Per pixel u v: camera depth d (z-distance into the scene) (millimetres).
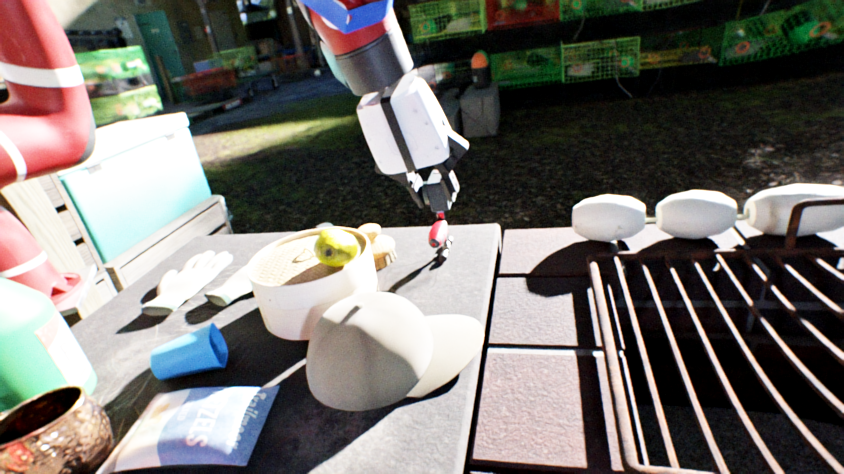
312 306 735
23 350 627
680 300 806
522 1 4226
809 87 3485
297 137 4778
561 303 754
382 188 2948
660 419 502
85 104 981
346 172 3387
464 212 2408
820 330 773
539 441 531
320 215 2687
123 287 1576
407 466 521
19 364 626
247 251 1121
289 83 10114
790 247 742
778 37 3961
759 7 3864
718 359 839
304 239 886
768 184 2161
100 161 1547
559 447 520
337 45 513
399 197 2755
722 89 3890
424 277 884
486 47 4361
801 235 804
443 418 575
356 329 608
